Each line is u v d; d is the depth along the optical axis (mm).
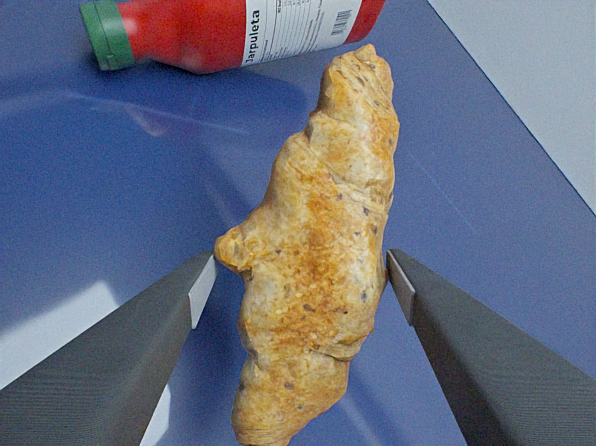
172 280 138
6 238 199
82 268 208
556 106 475
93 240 217
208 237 248
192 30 246
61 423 75
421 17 500
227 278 242
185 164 262
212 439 203
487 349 97
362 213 147
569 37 441
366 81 149
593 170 475
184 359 213
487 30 493
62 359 95
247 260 152
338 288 145
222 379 217
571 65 450
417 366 279
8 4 252
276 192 154
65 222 214
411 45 460
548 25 450
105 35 234
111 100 256
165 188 248
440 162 391
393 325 284
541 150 499
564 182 491
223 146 281
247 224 160
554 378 87
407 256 159
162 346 105
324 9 272
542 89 478
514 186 435
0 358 178
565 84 461
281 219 150
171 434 196
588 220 479
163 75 283
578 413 77
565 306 386
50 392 83
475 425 85
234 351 226
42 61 246
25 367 181
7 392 84
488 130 459
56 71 248
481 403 83
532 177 461
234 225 259
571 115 468
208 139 278
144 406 93
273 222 152
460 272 339
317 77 360
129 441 85
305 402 148
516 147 473
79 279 206
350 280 144
